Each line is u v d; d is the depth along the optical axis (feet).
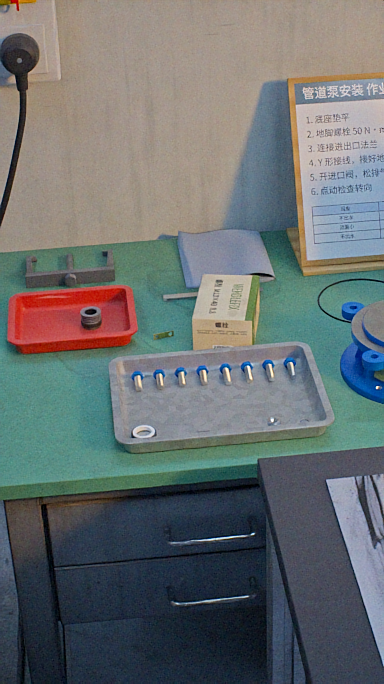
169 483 5.528
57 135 7.126
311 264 7.025
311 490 5.054
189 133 7.207
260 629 7.319
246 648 7.187
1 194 7.261
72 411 5.923
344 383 6.049
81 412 5.913
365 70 7.135
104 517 5.722
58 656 6.097
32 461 5.589
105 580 5.905
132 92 7.051
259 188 7.421
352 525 4.840
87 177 7.269
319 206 7.007
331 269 6.999
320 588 4.549
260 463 5.224
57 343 6.343
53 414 5.906
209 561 5.916
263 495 5.127
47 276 6.964
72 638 7.304
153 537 5.809
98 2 6.782
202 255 7.220
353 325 6.048
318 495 5.024
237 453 5.591
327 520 4.886
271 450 5.602
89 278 6.996
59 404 5.977
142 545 5.825
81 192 7.310
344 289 6.850
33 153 7.162
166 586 5.963
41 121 7.075
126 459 5.581
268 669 5.750
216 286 6.491
